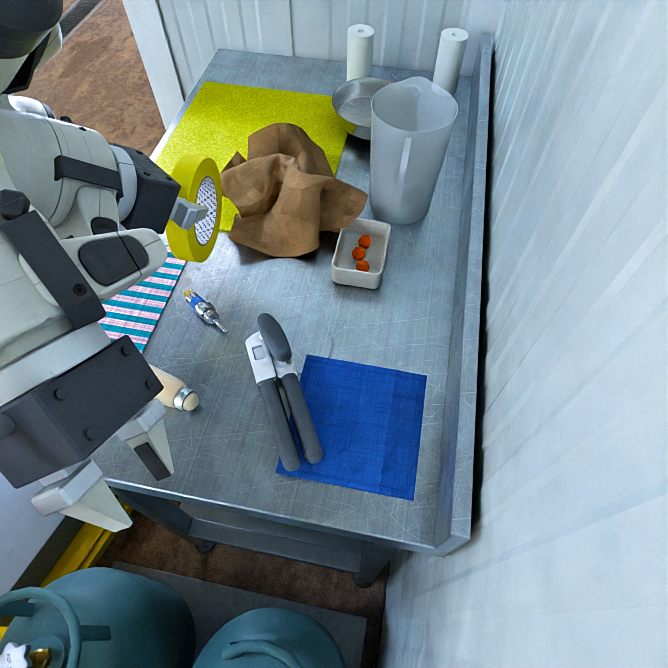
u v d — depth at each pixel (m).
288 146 0.736
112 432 0.249
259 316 0.572
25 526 1.098
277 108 0.876
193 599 1.235
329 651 0.849
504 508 0.368
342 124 0.814
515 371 0.398
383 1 0.885
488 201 0.669
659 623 0.171
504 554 0.350
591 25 0.352
